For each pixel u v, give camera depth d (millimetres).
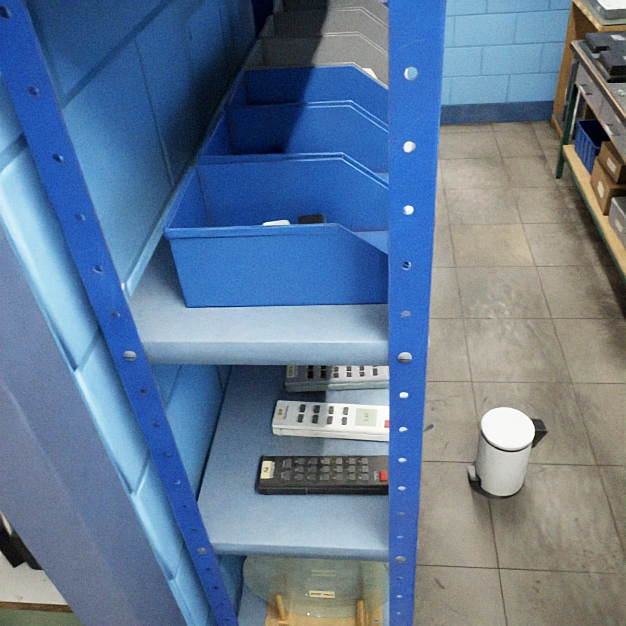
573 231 3352
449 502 2152
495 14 4028
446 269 3178
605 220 3020
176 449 672
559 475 2201
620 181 2968
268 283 580
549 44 4115
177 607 860
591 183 3271
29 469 542
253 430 933
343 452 889
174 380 829
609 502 2106
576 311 2857
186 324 587
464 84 4331
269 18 1048
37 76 417
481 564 1974
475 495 2165
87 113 586
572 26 3933
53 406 542
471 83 4323
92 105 596
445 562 1988
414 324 528
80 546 623
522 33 4086
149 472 736
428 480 2226
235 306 600
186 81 873
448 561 1990
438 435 2376
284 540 791
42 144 449
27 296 504
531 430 2018
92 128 596
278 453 896
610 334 2725
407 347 546
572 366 2596
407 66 391
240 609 1079
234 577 1144
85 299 580
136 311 608
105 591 683
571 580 1914
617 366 2577
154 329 585
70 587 684
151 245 744
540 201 3610
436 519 2106
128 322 556
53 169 462
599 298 2915
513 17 4028
